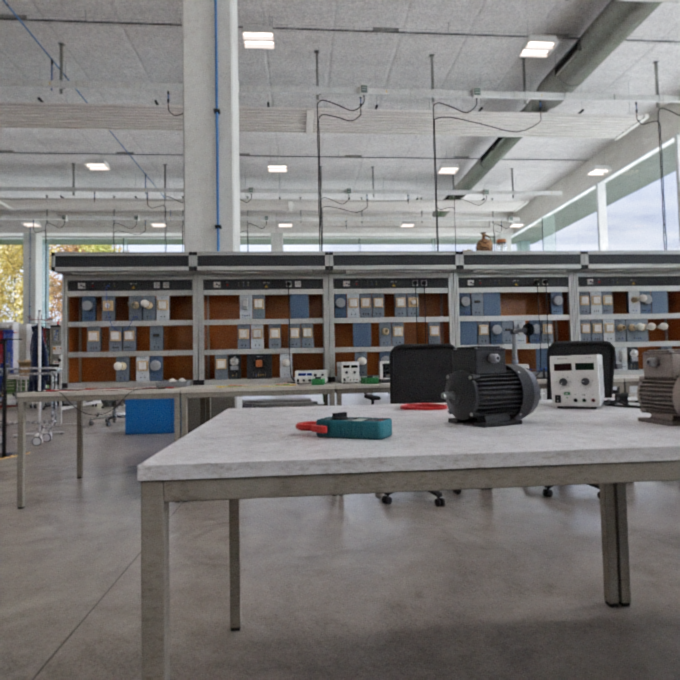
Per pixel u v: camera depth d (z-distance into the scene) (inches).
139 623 70.03
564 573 83.39
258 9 324.31
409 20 337.79
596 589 77.40
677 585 78.17
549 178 639.54
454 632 66.00
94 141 508.21
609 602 71.84
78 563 92.04
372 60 381.68
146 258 151.27
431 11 329.54
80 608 74.76
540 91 398.19
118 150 530.44
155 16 328.79
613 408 59.32
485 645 62.85
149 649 30.66
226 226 179.07
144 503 31.02
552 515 114.35
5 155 536.94
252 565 89.44
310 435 42.28
